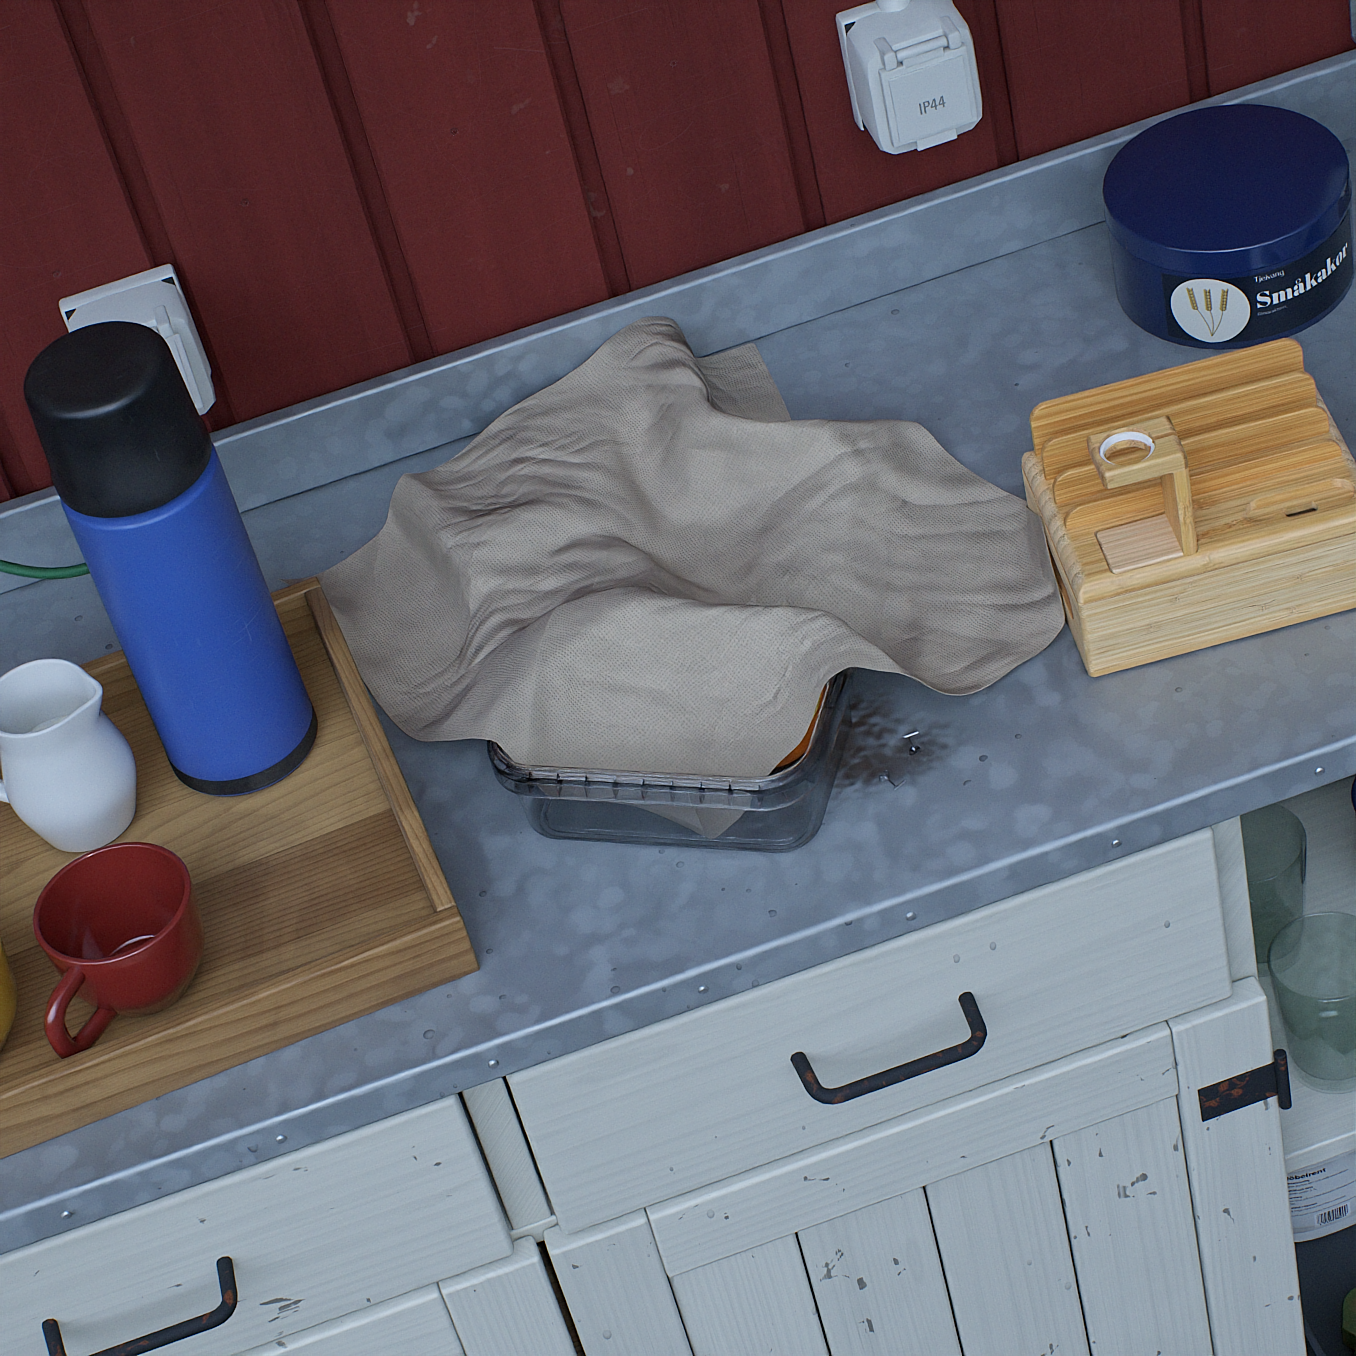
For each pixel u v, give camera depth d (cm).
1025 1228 206.0
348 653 194.4
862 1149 195.8
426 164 205.7
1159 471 181.9
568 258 213.1
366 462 215.4
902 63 203.8
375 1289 191.7
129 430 177.2
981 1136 198.1
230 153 201.4
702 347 217.2
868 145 214.1
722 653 189.7
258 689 190.9
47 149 197.7
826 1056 190.0
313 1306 191.1
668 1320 200.7
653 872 186.2
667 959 181.4
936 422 208.9
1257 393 191.2
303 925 187.0
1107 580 186.2
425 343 215.4
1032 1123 198.7
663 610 190.2
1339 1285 247.7
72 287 204.1
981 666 192.0
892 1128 195.7
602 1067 185.2
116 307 202.6
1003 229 218.0
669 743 189.5
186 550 182.9
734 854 186.0
